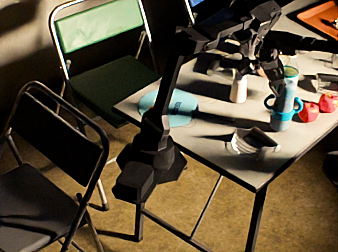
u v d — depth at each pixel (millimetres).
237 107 2680
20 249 2424
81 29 3089
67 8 3729
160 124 2287
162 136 2293
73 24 3065
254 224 2599
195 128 2568
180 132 2545
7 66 3584
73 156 2463
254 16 2314
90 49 4029
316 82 2843
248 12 2316
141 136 2376
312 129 2608
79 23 3082
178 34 2209
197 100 2692
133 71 3283
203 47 2202
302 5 3326
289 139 2555
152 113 2307
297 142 2545
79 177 2444
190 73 2831
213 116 2620
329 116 2676
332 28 3174
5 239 2454
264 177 2392
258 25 2311
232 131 2569
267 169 2424
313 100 2747
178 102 2675
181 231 2915
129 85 3197
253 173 2404
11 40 3523
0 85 3613
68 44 3056
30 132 2588
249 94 2749
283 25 3169
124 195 2262
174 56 2213
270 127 2601
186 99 2692
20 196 2620
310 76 2873
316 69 2915
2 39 3475
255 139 2542
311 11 3255
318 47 2261
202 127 2575
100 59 4129
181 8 4511
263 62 2394
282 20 3203
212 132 2557
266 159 2463
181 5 4495
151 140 2335
